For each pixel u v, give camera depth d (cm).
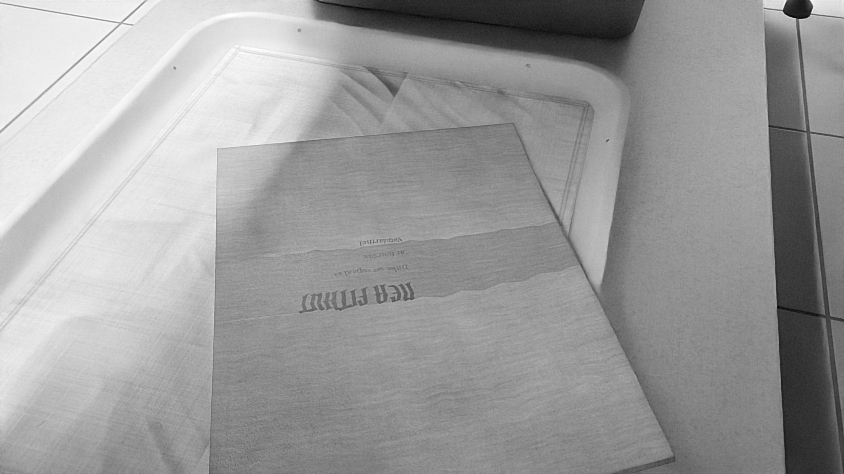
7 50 108.8
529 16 72.1
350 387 42.4
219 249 49.7
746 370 46.2
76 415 41.5
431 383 42.4
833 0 121.4
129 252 50.0
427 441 39.8
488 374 42.4
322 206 52.7
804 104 101.8
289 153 56.6
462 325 45.3
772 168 92.6
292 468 39.0
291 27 67.6
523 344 43.5
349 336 44.9
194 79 63.9
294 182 54.4
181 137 58.5
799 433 67.4
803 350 73.7
